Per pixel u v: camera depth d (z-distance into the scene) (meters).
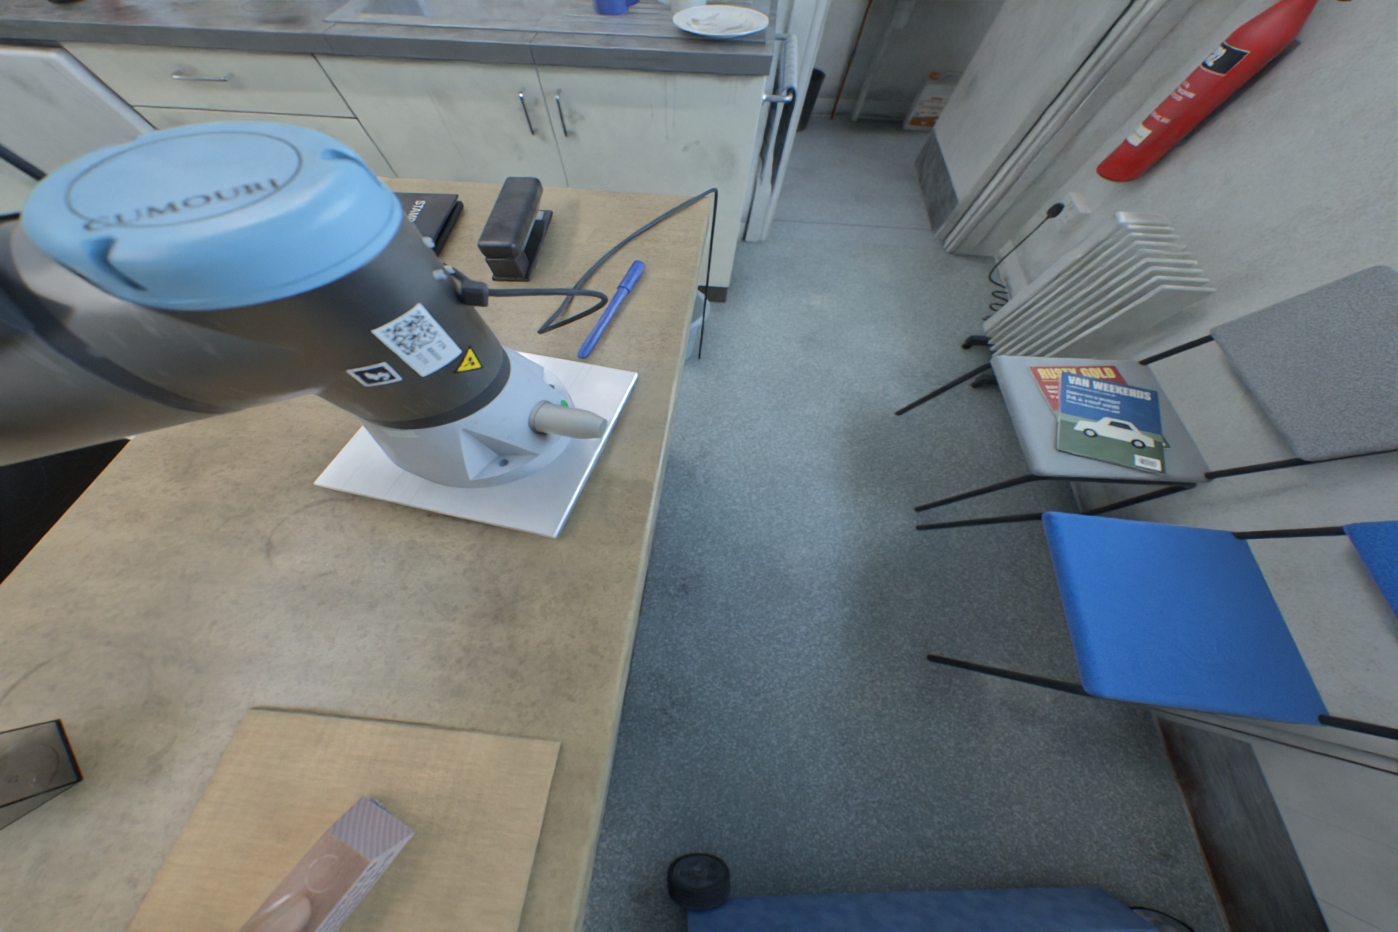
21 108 1.107
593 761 0.220
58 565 0.266
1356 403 0.705
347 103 1.045
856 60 2.221
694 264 0.411
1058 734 1.016
